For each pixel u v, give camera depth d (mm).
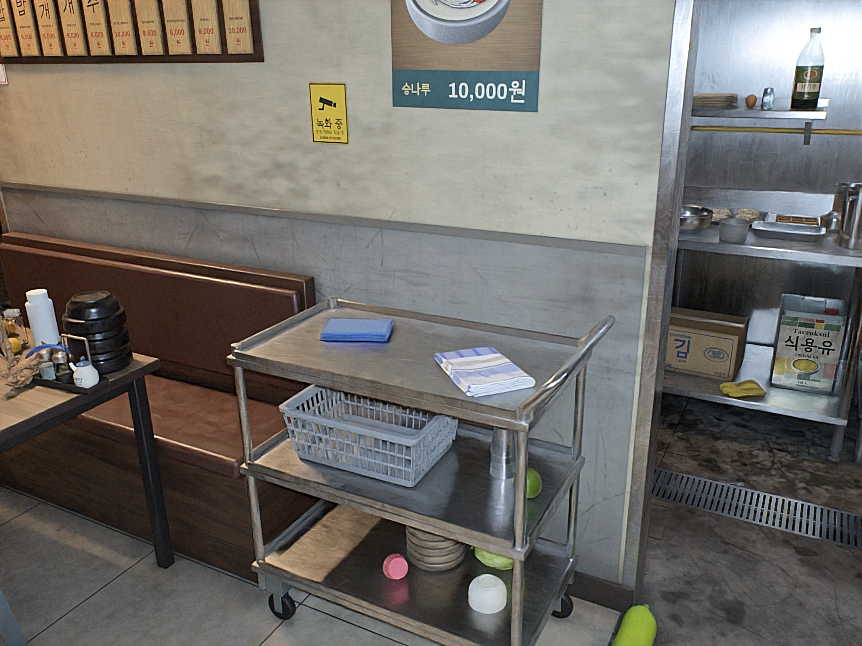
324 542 2170
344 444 1896
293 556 2111
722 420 3275
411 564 2071
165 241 2586
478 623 1854
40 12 2502
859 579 2286
